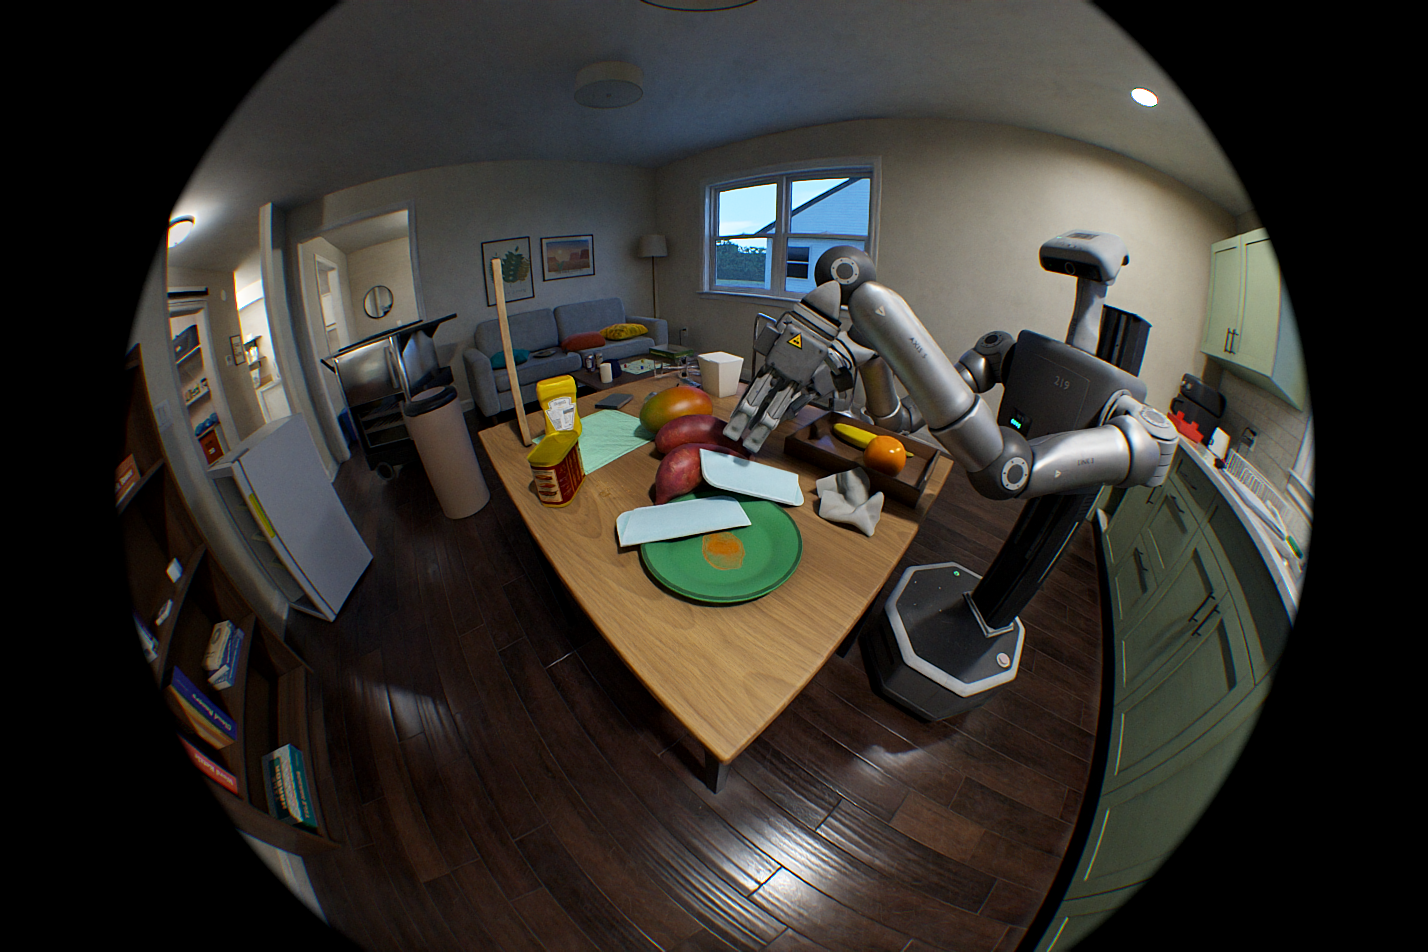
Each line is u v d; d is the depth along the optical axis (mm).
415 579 1181
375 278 3280
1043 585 1143
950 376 328
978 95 788
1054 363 422
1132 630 595
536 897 323
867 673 956
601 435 702
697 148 2530
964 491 1831
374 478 1863
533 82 995
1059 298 1276
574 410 600
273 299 925
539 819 530
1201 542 339
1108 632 809
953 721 749
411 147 1146
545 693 877
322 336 1950
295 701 438
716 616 348
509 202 2326
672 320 3981
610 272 3435
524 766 658
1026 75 423
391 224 2524
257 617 417
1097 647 776
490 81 837
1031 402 496
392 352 1493
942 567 1011
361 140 718
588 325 3219
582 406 848
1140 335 304
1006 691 781
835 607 353
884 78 976
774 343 384
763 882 430
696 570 397
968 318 1803
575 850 475
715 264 3284
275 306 963
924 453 621
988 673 654
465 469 1512
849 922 289
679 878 442
